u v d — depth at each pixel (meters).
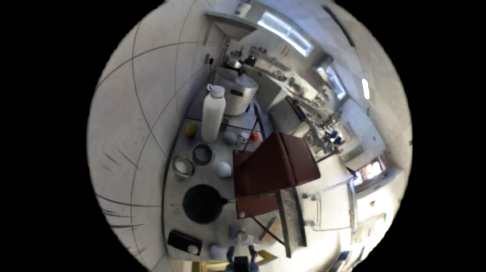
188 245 0.158
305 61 2.579
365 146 2.981
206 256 0.173
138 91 0.094
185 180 0.319
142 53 0.051
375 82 0.733
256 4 0.867
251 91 0.533
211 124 0.359
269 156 0.243
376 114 1.653
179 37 0.128
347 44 0.692
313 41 1.817
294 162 0.208
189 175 0.295
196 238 0.208
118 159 0.063
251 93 0.552
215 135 0.441
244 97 0.546
